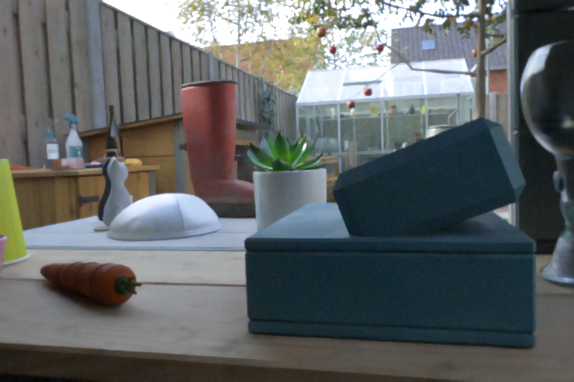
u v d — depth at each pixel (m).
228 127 0.875
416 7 4.021
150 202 0.695
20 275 0.475
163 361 0.269
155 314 0.340
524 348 0.259
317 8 3.486
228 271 0.458
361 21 4.054
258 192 0.643
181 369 0.267
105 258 0.542
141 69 3.462
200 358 0.265
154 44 3.651
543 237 0.478
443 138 0.268
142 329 0.310
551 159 0.471
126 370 0.275
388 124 9.723
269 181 0.625
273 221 0.628
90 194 1.960
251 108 5.931
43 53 2.567
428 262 0.265
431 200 0.267
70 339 0.298
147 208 0.684
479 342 0.262
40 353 0.288
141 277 0.448
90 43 2.878
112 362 0.277
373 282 0.273
